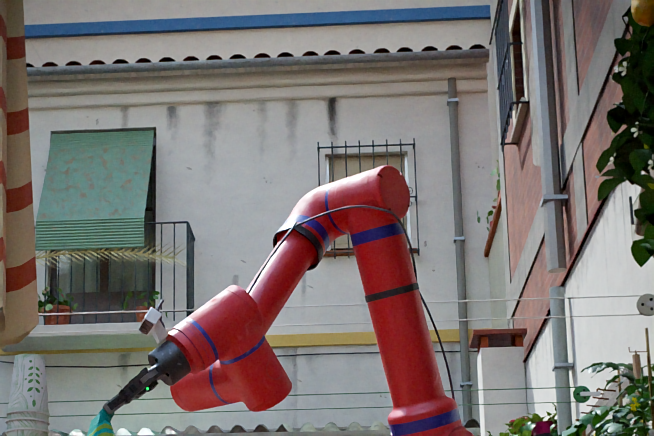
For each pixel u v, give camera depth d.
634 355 5.456
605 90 6.461
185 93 13.485
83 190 12.976
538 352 8.721
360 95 13.403
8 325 2.684
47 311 12.638
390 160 13.354
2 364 13.038
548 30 7.938
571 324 7.360
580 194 7.202
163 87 13.443
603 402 6.142
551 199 7.694
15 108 2.789
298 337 12.891
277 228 13.181
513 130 9.707
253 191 13.279
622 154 2.809
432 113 13.351
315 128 13.387
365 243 2.972
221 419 12.794
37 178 13.441
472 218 13.088
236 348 2.588
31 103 13.558
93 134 13.469
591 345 6.755
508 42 9.312
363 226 2.968
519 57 9.995
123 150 13.315
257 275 2.855
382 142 13.314
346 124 13.378
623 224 5.872
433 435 2.961
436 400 2.984
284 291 2.901
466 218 13.092
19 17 2.845
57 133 13.613
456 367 12.774
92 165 13.202
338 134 13.359
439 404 2.975
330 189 3.022
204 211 13.263
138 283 13.416
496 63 11.074
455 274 12.975
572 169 7.487
